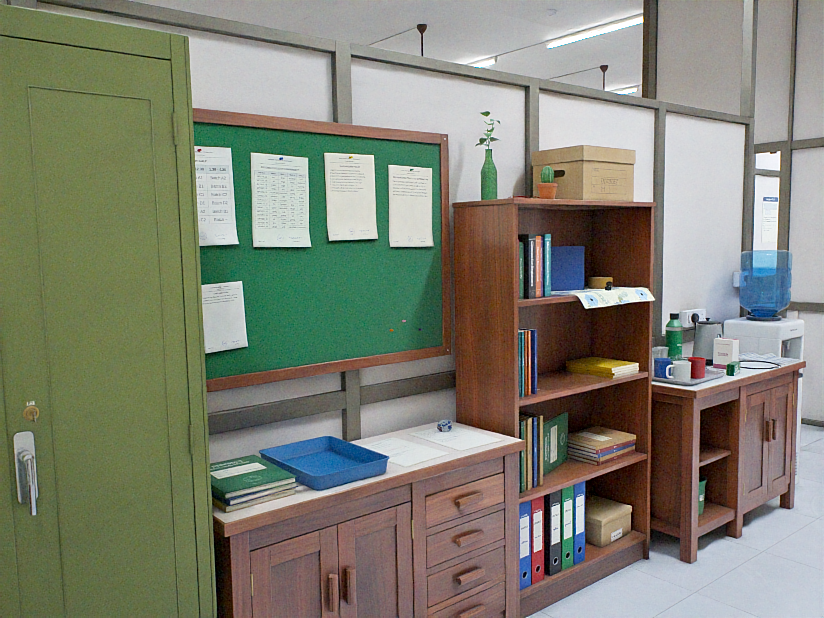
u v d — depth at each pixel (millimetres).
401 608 2311
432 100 2809
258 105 2348
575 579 3036
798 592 3015
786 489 3895
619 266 3320
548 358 3284
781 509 3918
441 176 2801
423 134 2729
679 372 3313
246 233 2307
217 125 2222
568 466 3133
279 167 2364
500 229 2679
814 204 5489
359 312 2607
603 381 3059
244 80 2312
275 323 2394
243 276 2311
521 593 2798
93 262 1568
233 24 2250
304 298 2458
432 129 2819
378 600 2258
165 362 1681
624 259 3297
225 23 2233
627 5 6776
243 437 2394
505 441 2581
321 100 2496
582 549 3058
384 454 2448
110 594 1640
